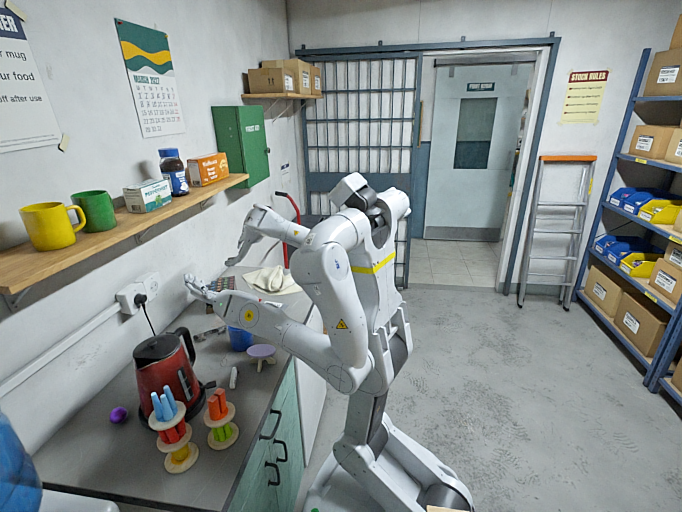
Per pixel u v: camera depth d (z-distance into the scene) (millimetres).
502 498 1586
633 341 2364
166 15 1298
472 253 4149
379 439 1222
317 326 1783
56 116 898
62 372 946
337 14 2582
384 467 1274
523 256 3103
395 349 1027
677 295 2045
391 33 2576
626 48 2391
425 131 4104
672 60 2130
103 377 1083
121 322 1146
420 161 4250
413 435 1897
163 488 789
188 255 1505
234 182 1474
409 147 2851
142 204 1029
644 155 2358
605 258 2678
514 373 2311
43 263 712
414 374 2322
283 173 2718
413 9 2495
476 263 3891
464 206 4340
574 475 1676
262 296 1576
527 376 2283
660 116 2518
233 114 1625
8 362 810
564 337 2649
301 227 1221
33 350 866
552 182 2815
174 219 1398
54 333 918
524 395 2137
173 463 833
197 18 1495
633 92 2410
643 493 1593
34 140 843
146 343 928
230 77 1807
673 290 2076
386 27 2566
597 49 2419
